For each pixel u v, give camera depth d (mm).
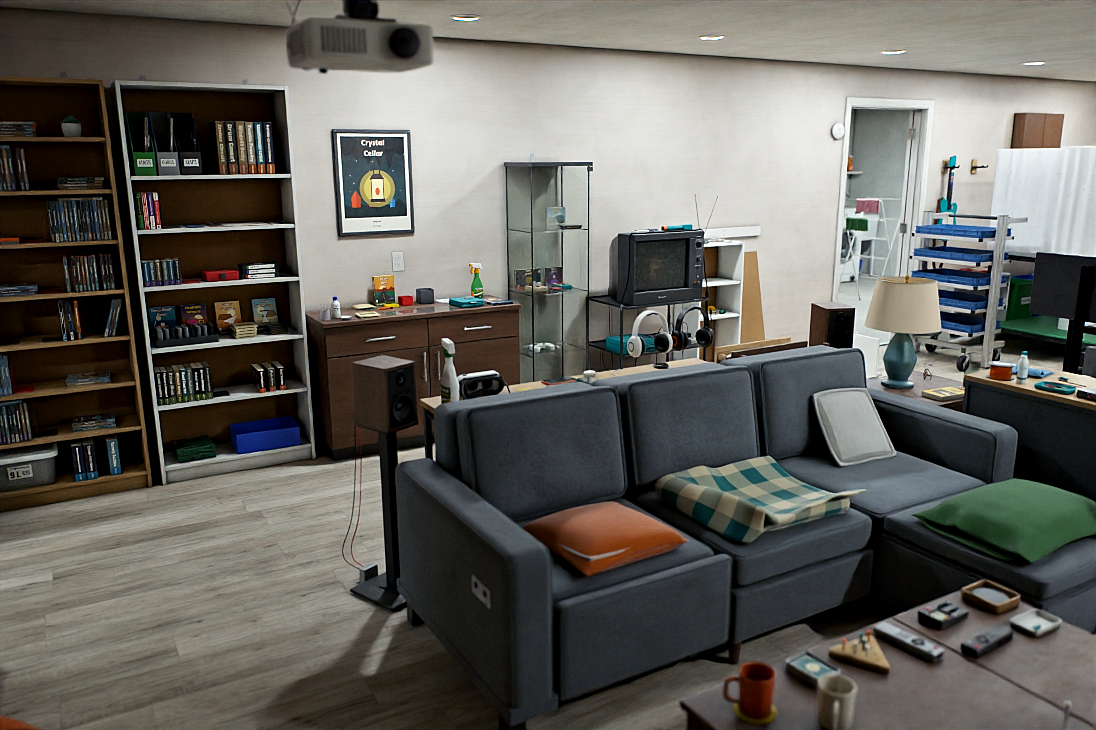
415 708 2661
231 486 4481
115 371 4526
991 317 6737
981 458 3410
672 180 6111
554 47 5446
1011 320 7612
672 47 5608
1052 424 3356
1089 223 6592
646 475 3227
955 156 7459
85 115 4228
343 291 5081
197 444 4625
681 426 3293
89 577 3511
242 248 4720
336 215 4971
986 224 8000
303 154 4811
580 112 5632
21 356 4297
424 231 5258
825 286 7099
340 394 4729
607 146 5787
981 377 3599
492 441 2903
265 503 4257
